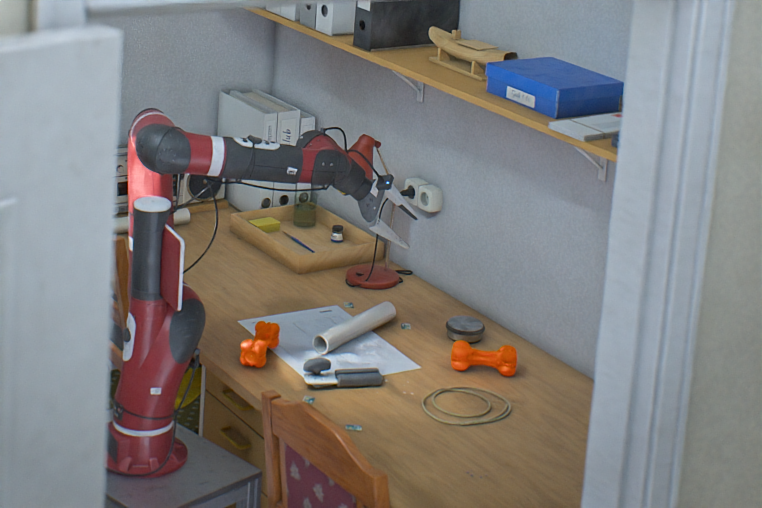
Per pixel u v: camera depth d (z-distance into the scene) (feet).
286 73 16.594
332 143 12.179
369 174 14.161
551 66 12.426
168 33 16.061
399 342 13.281
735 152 7.328
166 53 16.095
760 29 7.250
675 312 7.270
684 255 7.224
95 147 5.275
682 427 7.433
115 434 11.741
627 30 12.251
